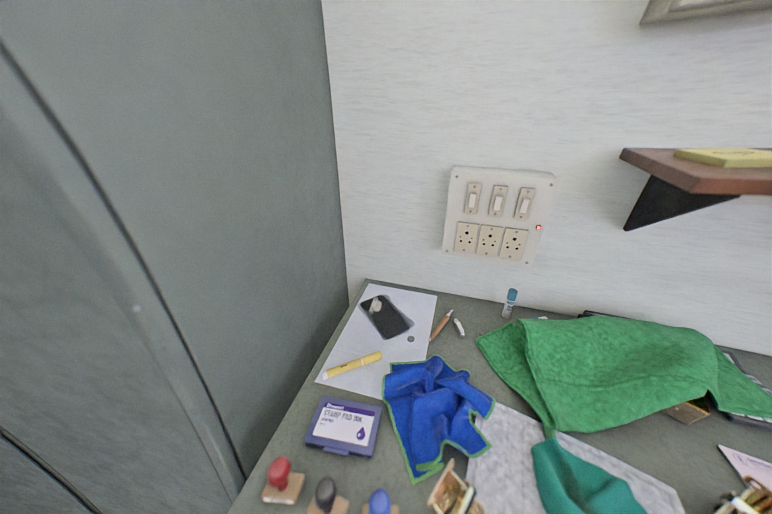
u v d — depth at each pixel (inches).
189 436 17.26
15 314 14.07
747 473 18.15
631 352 21.82
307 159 21.65
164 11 11.40
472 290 30.05
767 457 19.18
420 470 16.71
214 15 13.24
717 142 19.79
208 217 13.98
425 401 19.03
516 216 22.33
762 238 21.88
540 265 26.77
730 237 22.23
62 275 11.83
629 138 20.58
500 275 28.34
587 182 22.47
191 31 12.34
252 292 17.75
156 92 11.29
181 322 13.49
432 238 28.21
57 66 9.05
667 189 19.47
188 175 12.76
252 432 20.15
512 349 24.07
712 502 16.98
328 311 29.53
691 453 18.78
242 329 17.41
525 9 18.71
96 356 14.73
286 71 18.12
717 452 19.01
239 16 14.47
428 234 28.11
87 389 16.84
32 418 20.41
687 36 17.88
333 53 22.52
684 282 24.48
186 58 12.22
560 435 18.70
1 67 8.32
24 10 8.56
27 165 9.22
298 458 17.28
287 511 15.42
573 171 22.33
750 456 18.93
